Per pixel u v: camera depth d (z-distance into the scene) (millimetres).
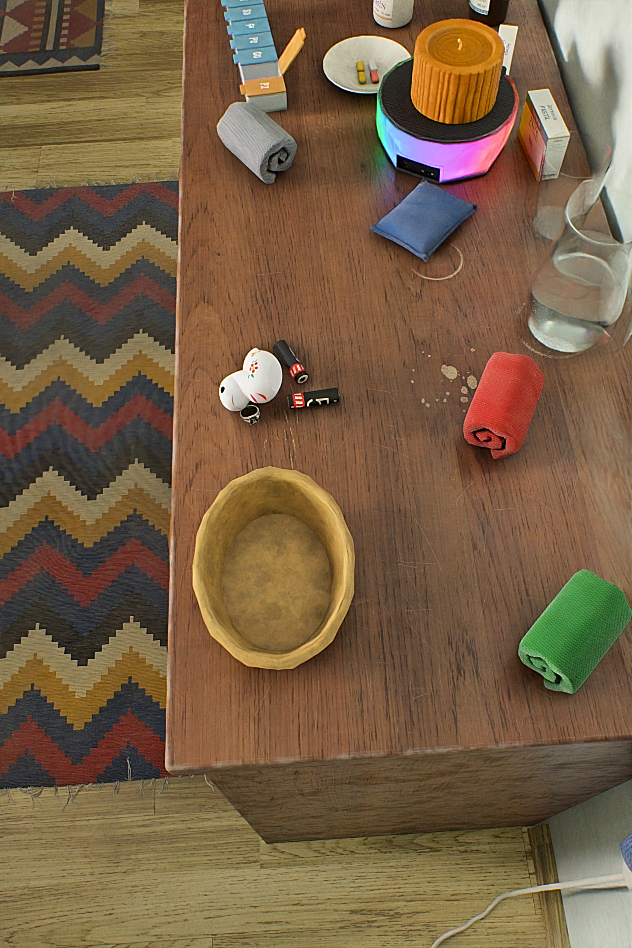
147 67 2403
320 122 997
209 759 645
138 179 2181
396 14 1062
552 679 643
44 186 2174
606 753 768
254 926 1344
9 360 1897
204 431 790
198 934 1341
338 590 678
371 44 1045
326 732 654
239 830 1415
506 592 706
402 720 657
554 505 745
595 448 773
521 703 661
